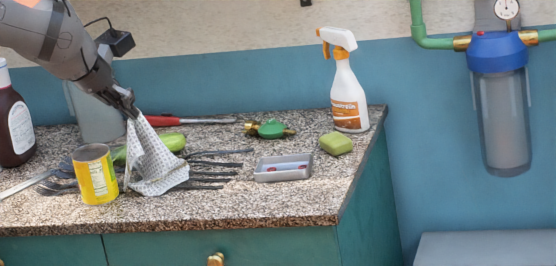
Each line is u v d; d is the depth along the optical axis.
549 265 2.443
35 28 1.984
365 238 2.356
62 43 2.024
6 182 2.505
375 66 2.546
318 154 2.359
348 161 2.299
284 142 2.452
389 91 2.561
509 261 2.485
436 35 2.482
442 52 2.494
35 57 2.051
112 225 2.219
